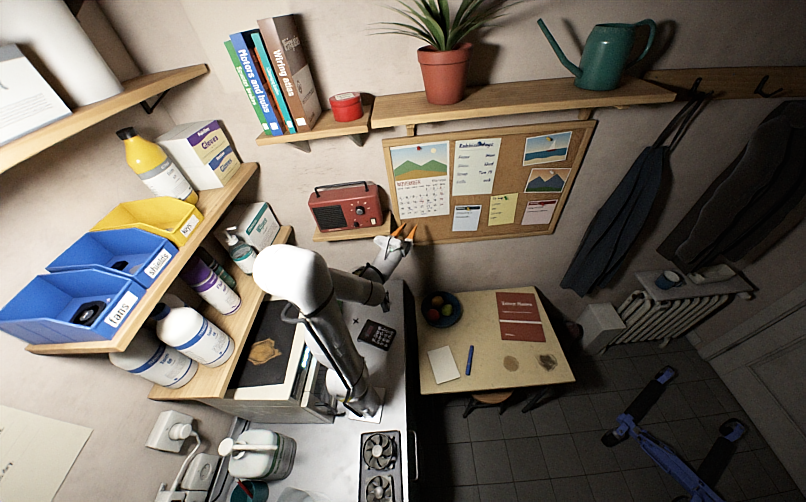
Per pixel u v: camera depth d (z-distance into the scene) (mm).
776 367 1271
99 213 539
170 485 622
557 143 829
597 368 1723
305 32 615
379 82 702
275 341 764
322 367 998
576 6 591
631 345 1801
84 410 474
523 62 676
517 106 573
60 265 453
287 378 688
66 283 437
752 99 741
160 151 583
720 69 669
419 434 1569
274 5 575
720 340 1548
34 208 431
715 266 1278
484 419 1590
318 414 775
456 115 584
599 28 539
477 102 607
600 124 800
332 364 540
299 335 776
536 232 1110
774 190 838
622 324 1483
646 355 1743
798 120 705
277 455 733
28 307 401
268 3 572
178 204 587
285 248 428
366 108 716
